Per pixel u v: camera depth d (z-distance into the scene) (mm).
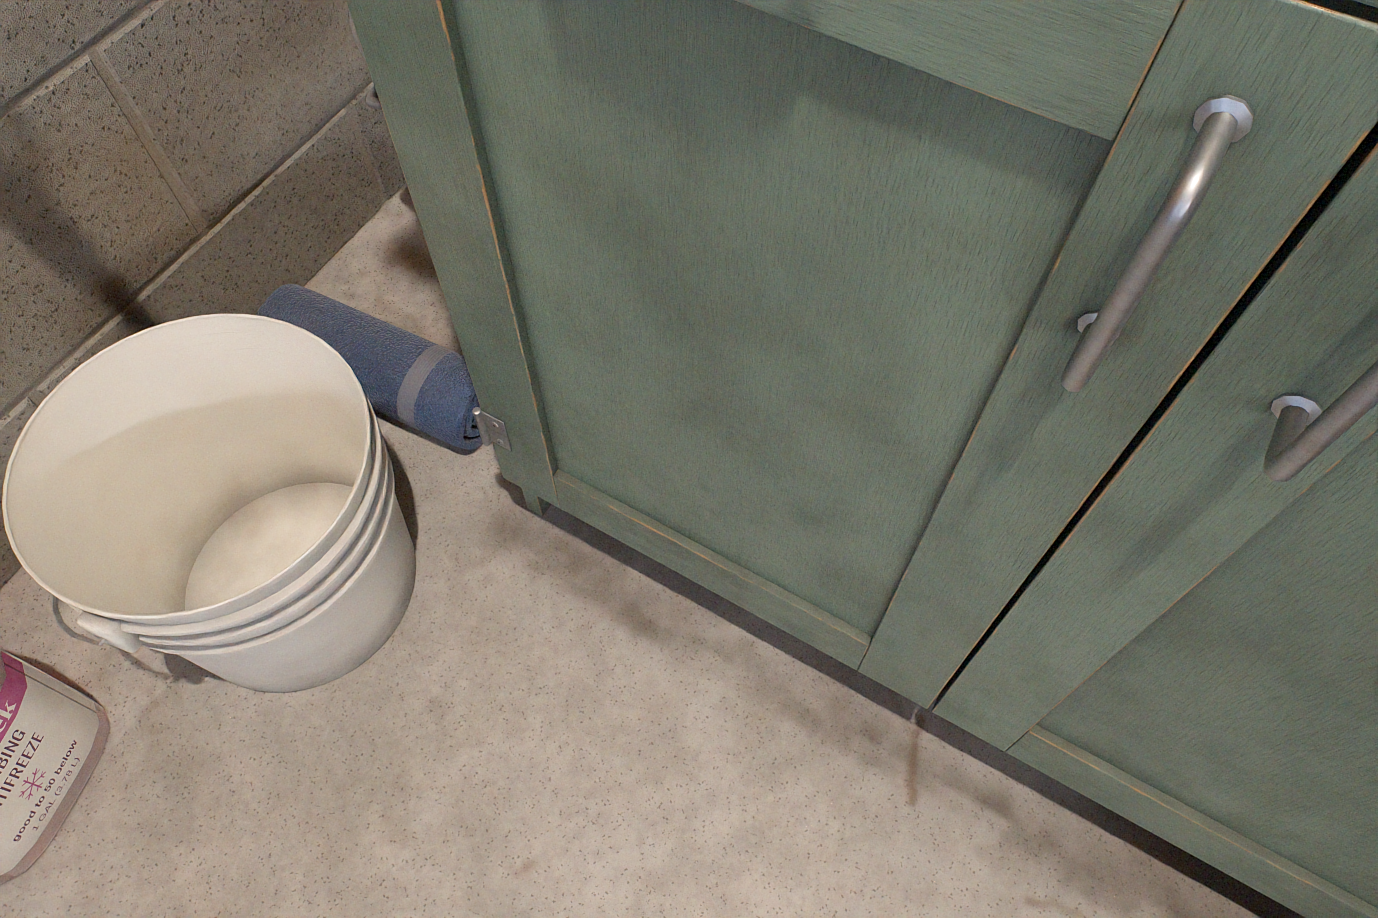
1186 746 628
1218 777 638
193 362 813
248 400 865
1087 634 569
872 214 415
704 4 377
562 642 905
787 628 806
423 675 889
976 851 821
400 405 955
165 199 892
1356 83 274
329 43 978
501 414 770
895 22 332
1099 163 342
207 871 811
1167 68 297
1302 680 511
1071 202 360
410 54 481
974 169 371
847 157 398
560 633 909
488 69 472
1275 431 363
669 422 653
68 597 674
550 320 630
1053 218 369
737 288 502
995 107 346
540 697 880
